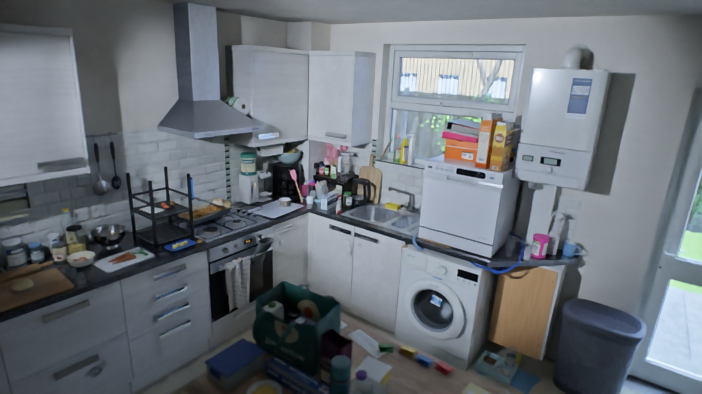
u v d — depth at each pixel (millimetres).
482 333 3181
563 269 2827
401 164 3653
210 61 3000
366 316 3585
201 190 3394
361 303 3515
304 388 1511
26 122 2081
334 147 3850
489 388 1617
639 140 2587
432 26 3242
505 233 2974
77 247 2492
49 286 2163
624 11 2355
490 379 2957
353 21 3499
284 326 1685
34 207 2456
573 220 2912
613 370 2606
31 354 2081
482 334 3188
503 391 1603
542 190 2918
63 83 2179
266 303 1798
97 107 2632
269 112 3404
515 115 3111
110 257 2539
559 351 2848
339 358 1373
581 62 2665
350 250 3440
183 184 3247
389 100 3733
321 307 1773
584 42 2657
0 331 1949
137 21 2720
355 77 3420
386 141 3840
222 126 2915
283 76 3446
